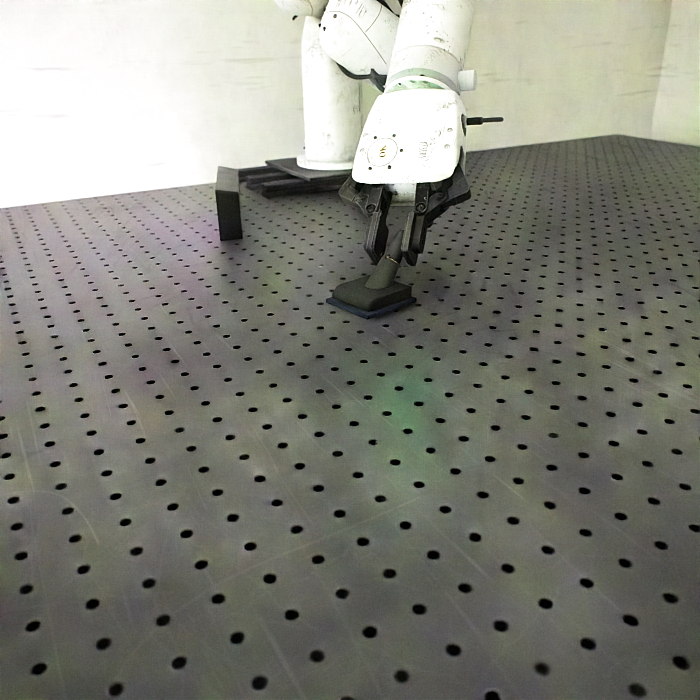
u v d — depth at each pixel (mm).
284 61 1158
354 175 647
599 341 547
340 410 456
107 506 369
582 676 268
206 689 265
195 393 481
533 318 592
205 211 959
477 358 523
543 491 374
